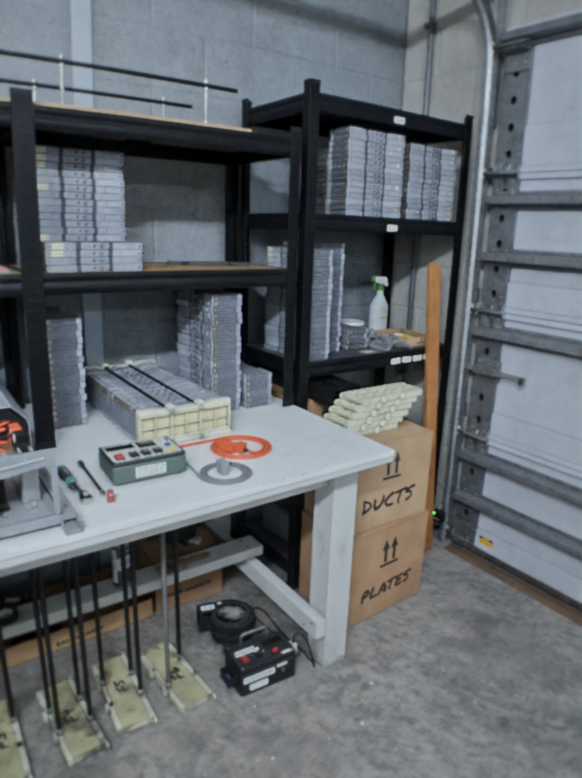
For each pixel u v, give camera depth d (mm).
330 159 2013
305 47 2252
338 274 2152
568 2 1924
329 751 1514
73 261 1521
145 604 2011
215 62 2056
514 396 2267
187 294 1964
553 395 2128
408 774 1448
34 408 1502
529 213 2108
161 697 1677
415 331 2519
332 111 1833
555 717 1633
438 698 1705
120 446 1423
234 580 2274
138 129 1495
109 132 1455
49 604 1718
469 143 2227
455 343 2538
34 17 1690
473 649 1918
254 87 2168
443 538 2596
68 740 1480
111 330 2069
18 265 1731
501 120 2135
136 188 2001
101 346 2048
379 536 1990
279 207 2357
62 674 1746
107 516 1202
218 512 1462
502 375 2251
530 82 2027
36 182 1378
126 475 1342
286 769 1456
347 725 1601
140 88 1927
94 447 1575
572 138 1928
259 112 2018
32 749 1476
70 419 1725
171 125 1544
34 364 1476
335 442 1675
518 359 2232
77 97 1807
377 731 1582
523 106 2054
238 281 1778
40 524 1120
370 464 1589
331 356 2141
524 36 1967
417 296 2685
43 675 1526
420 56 2482
